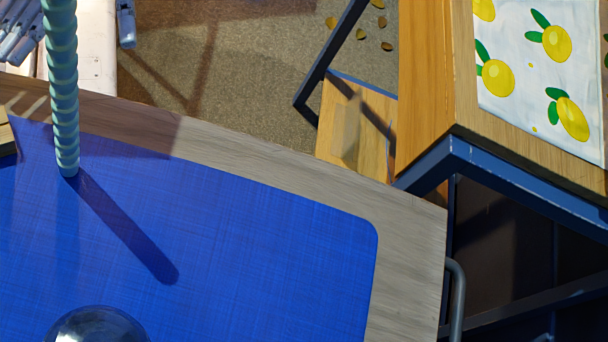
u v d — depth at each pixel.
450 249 1.131
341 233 0.508
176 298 0.495
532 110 0.500
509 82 0.506
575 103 0.502
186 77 1.383
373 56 1.413
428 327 0.495
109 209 0.509
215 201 0.512
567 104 0.502
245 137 0.526
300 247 0.505
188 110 1.365
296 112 1.370
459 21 0.520
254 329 0.491
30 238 0.504
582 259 0.710
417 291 0.501
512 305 0.828
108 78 0.959
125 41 0.411
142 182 0.514
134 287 0.497
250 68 1.392
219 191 0.514
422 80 0.588
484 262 1.007
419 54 0.604
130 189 0.513
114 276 0.498
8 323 0.490
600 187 0.486
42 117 0.528
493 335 0.927
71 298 0.495
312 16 1.433
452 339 0.540
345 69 1.401
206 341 0.489
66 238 0.504
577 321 0.699
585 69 0.512
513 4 0.528
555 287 0.715
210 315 0.493
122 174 0.515
